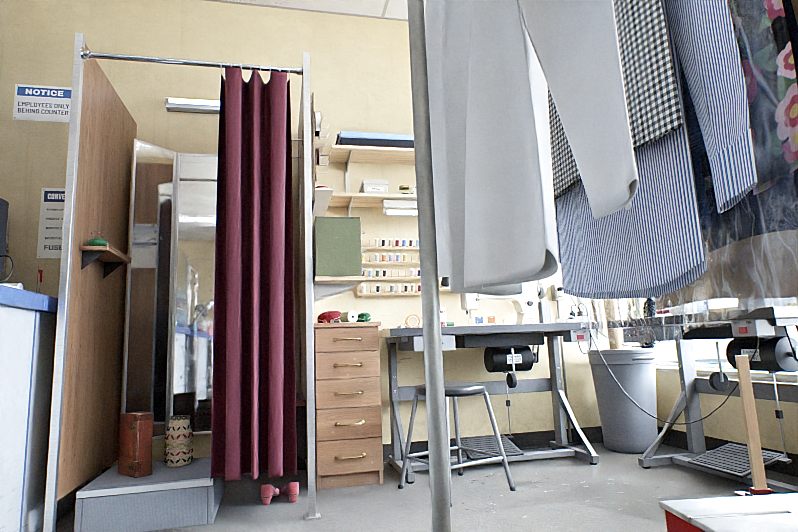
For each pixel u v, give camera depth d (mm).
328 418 2520
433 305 746
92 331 2298
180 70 3144
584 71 598
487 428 3194
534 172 695
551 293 3434
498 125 731
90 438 2268
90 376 2271
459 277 802
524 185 708
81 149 2179
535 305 2991
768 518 317
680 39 708
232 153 2197
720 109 643
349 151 3082
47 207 2854
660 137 698
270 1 3282
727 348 2404
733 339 2422
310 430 2128
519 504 2144
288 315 2223
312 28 3378
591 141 582
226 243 2149
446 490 708
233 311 2106
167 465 2341
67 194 2073
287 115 2386
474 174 741
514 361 2984
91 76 2298
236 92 2241
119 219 2691
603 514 1983
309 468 2103
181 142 3074
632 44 732
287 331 2212
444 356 3210
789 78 683
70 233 2053
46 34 3007
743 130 618
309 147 2325
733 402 2721
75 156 2105
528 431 3249
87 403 2235
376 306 3168
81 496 1962
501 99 735
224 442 2099
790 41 730
